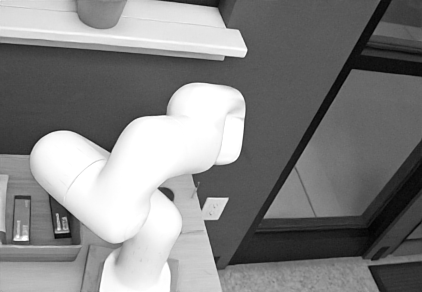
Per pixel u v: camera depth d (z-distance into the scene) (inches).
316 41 48.92
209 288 42.56
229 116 31.37
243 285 78.22
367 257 87.94
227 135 31.28
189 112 27.60
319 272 83.81
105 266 37.36
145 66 46.73
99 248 41.62
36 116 48.22
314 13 46.35
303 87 53.23
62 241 41.41
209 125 27.83
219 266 78.20
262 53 48.60
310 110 56.14
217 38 43.86
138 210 24.42
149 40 41.12
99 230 24.36
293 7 45.36
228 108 29.19
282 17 45.94
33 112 47.77
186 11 45.44
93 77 46.33
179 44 42.03
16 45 41.99
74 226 41.68
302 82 52.65
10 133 49.05
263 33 46.84
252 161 60.60
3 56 42.48
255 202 67.21
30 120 48.42
